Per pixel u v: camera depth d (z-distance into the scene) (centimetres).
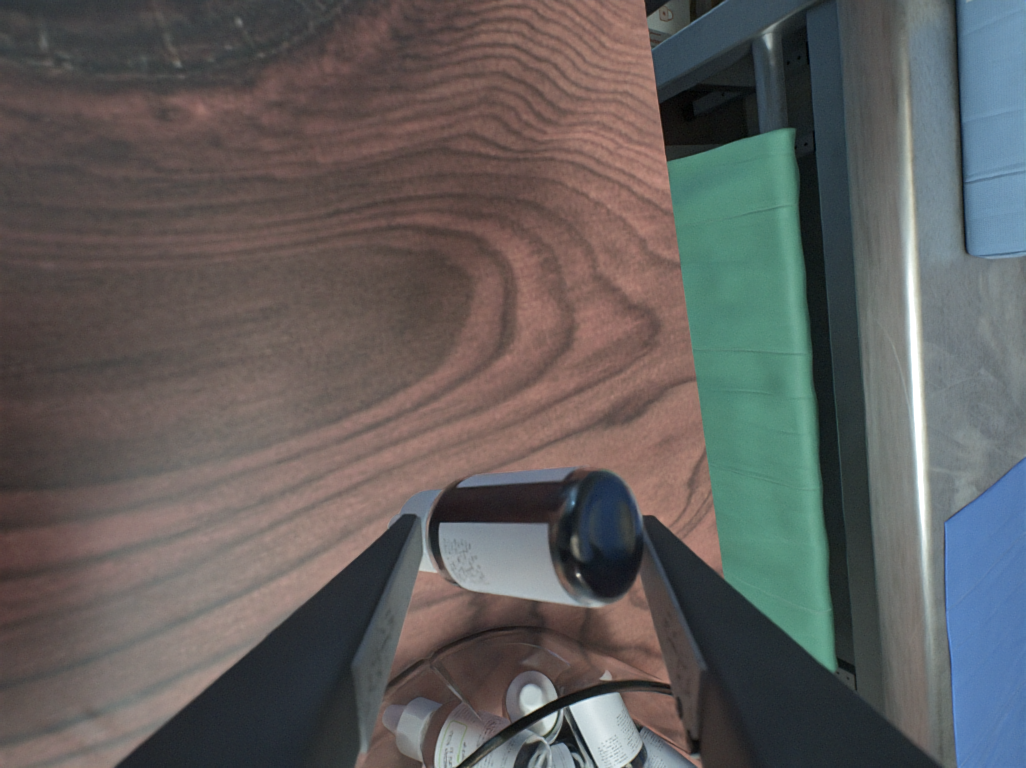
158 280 22.3
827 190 47.3
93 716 22.1
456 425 29.5
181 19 22.2
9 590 20.5
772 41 49.0
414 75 27.2
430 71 27.6
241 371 24.1
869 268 40.0
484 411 30.3
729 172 54.3
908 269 37.9
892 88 36.2
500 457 31.0
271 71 24.0
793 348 53.4
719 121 152.1
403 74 26.9
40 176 20.3
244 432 24.3
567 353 32.9
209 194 23.1
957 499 42.9
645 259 35.6
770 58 49.2
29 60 20.0
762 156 51.3
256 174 23.9
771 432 57.1
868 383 41.9
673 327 37.3
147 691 23.0
